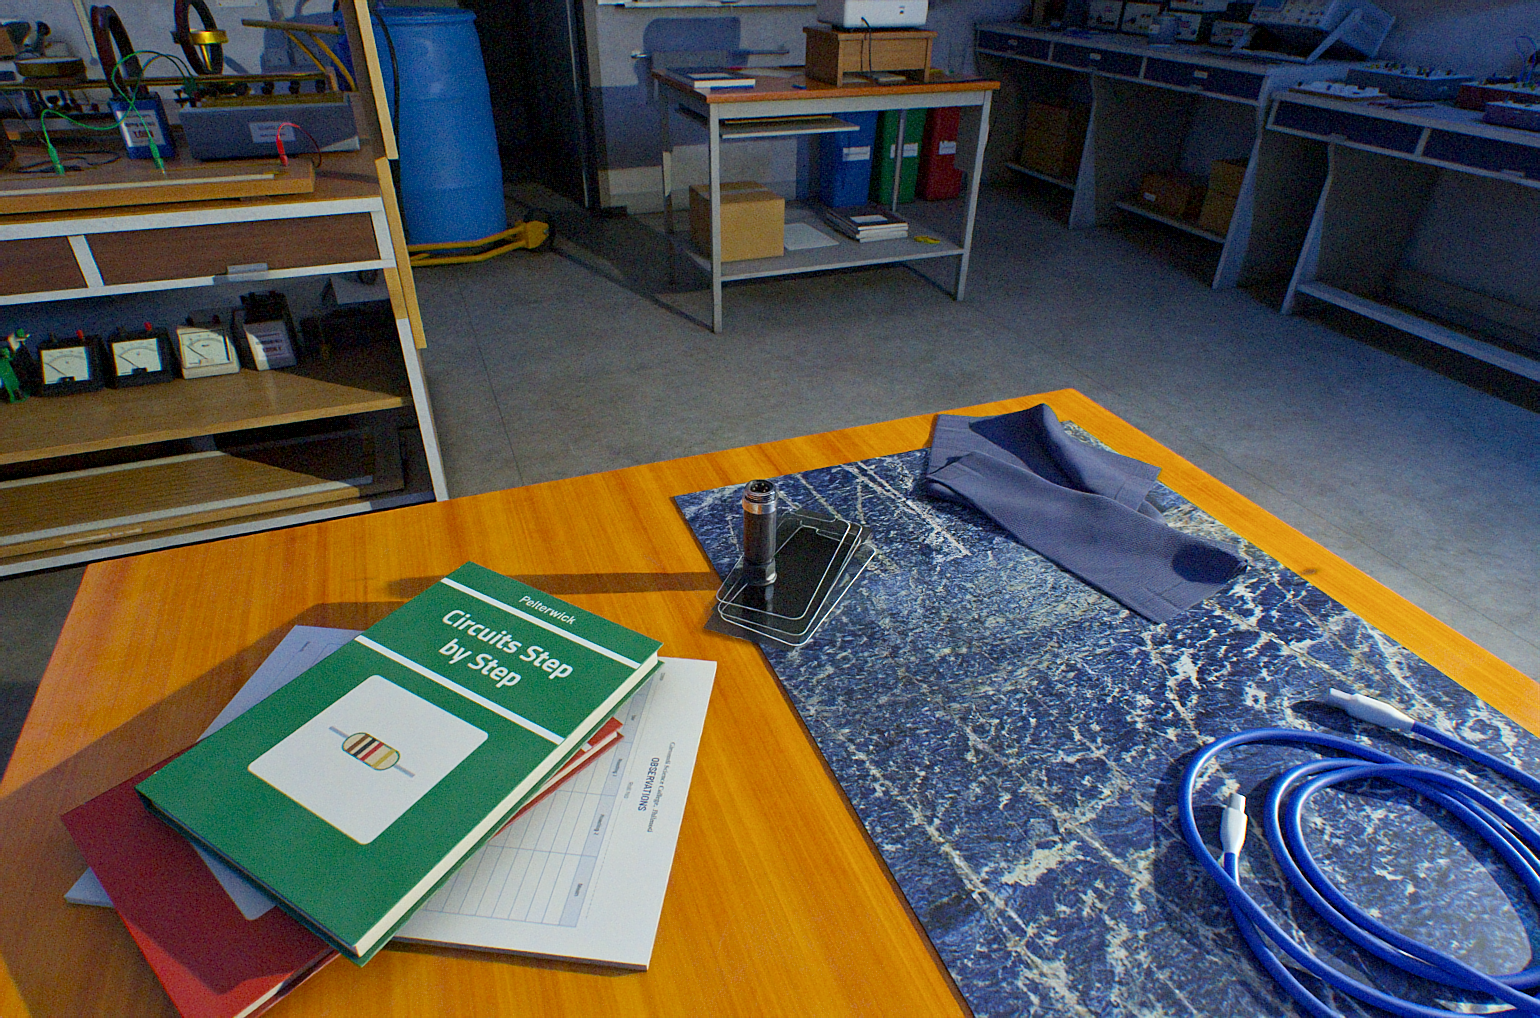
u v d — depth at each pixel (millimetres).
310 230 1473
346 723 500
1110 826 488
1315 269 3268
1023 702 566
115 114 1619
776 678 584
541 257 3807
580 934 428
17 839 474
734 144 4420
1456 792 502
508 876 454
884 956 426
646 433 2484
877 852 474
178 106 2154
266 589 655
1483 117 2601
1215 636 623
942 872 463
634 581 669
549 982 413
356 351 1931
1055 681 583
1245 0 3821
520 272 3637
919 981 416
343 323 1933
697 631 622
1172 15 3618
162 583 660
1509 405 2706
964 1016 403
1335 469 2364
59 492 1907
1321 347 3074
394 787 463
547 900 443
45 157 1669
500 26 5294
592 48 3961
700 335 3093
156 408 1692
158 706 556
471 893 446
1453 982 412
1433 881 462
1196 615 642
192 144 1627
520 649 553
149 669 584
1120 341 3096
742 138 4419
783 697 570
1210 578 670
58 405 1697
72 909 441
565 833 476
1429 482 2313
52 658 591
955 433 869
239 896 430
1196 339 3121
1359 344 3101
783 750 533
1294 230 3556
